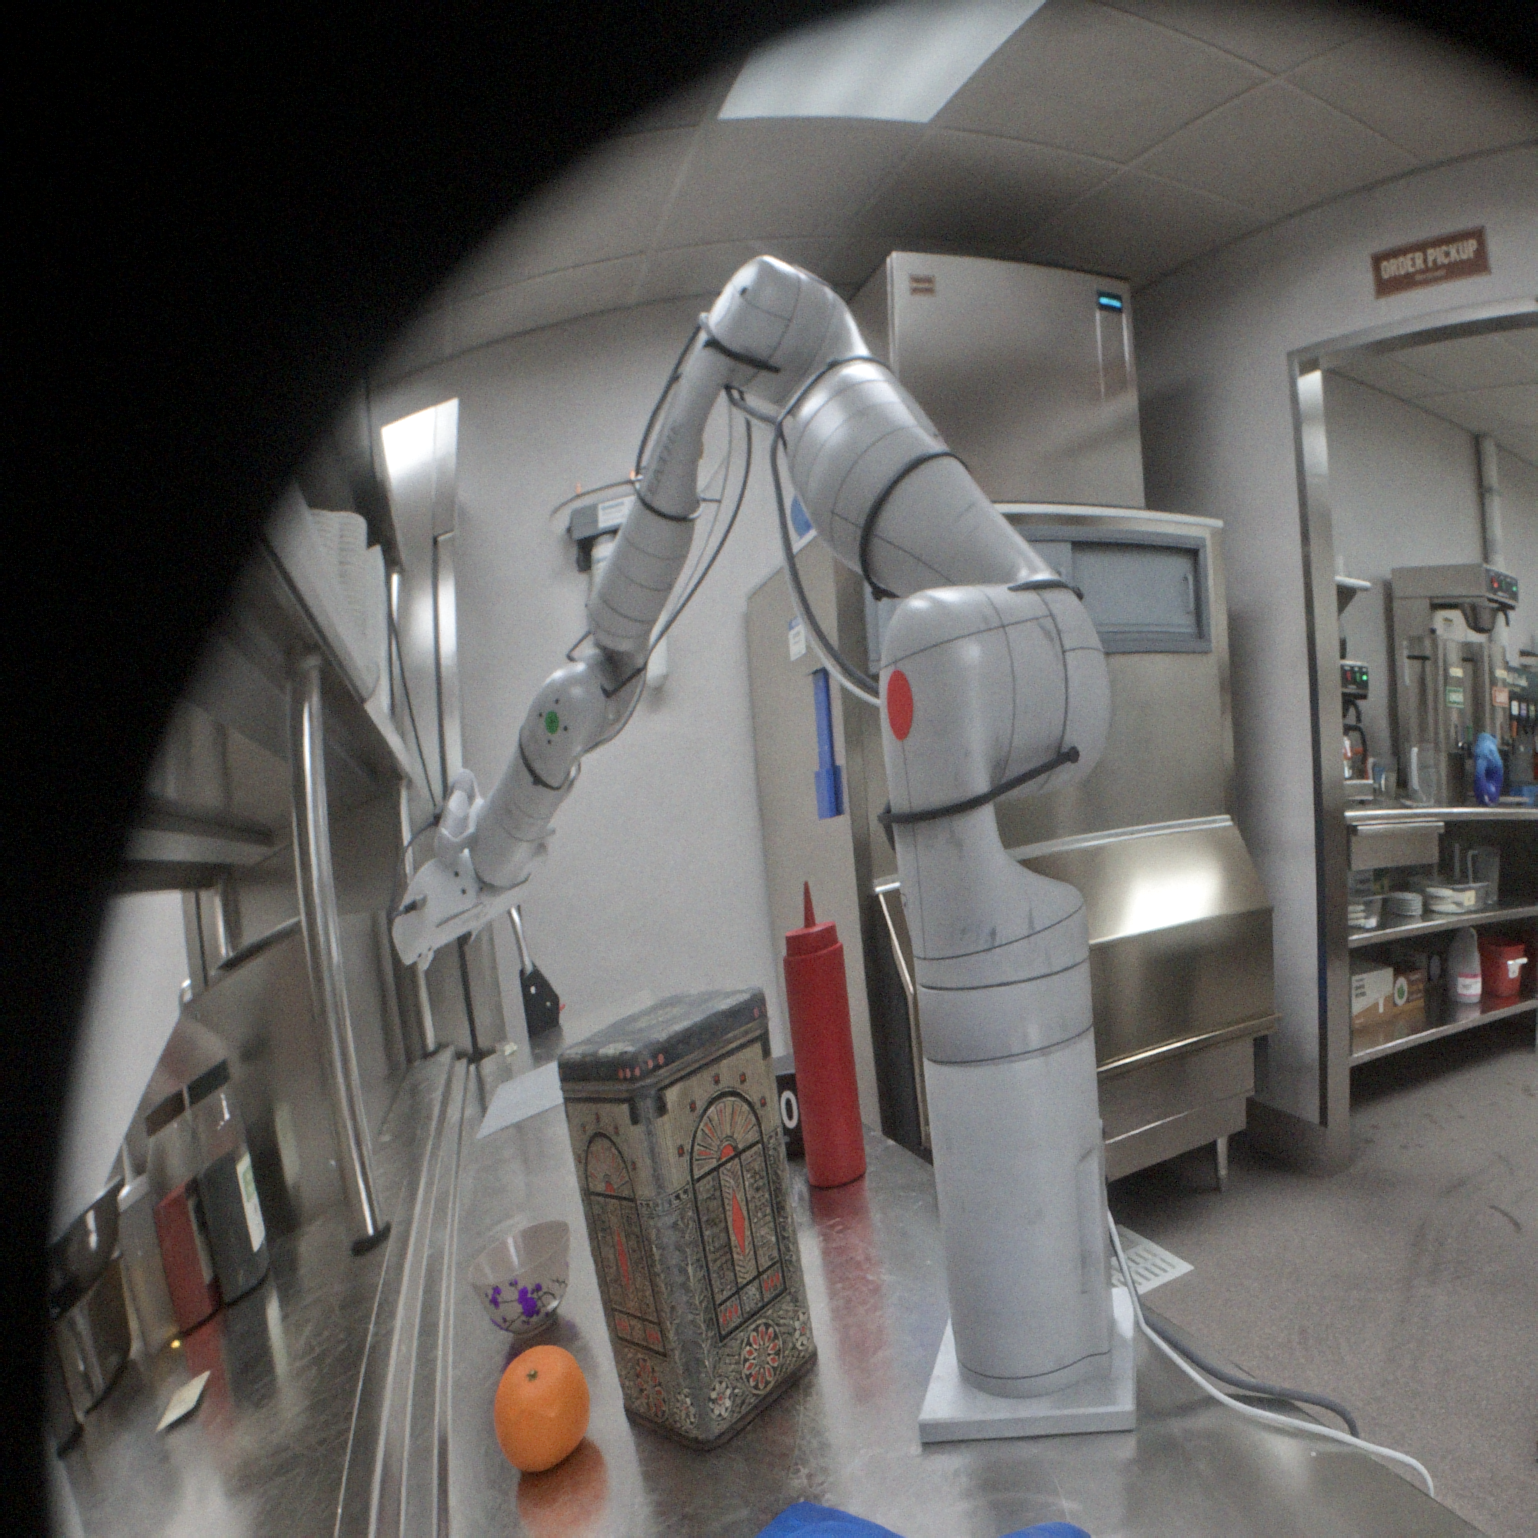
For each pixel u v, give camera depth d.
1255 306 2.273
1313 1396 0.542
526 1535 0.499
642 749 2.421
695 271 1.797
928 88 1.272
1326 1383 2.327
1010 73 1.268
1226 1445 0.519
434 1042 1.712
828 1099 0.826
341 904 1.519
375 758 1.315
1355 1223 2.980
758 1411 0.578
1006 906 0.445
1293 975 3.136
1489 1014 3.948
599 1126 0.500
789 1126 0.926
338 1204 0.939
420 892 0.703
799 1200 0.841
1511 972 4.130
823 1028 0.804
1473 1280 2.658
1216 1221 3.056
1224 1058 2.814
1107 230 2.123
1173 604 2.454
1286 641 2.710
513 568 1.968
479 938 1.774
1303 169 1.722
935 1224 0.768
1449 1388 2.267
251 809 1.047
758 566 2.437
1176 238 2.191
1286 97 1.379
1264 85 1.332
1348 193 1.817
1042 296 1.945
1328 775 2.790
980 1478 0.514
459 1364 0.675
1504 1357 2.348
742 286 0.473
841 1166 0.849
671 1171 0.496
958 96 1.326
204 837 0.904
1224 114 1.479
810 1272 0.724
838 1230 0.780
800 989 0.789
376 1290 0.682
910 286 1.748
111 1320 0.643
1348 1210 3.055
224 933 1.277
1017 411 2.044
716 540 2.326
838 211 1.742
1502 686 3.694
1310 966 3.062
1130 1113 2.668
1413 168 1.619
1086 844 2.490
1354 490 3.640
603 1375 0.635
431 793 1.162
